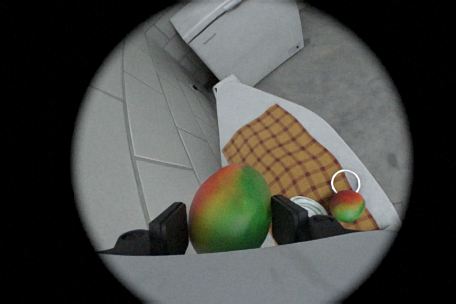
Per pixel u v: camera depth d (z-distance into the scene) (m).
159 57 1.026
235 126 0.537
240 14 0.896
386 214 0.313
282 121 0.466
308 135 0.426
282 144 0.453
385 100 1.041
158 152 0.444
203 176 0.580
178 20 0.969
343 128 1.157
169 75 0.972
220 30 0.939
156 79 0.749
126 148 0.347
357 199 0.295
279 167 0.445
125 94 0.459
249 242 0.077
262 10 0.924
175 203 0.095
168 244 0.065
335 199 0.320
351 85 1.177
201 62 1.630
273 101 0.492
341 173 0.373
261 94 0.516
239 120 0.534
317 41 1.370
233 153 0.519
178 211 0.084
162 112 0.606
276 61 1.396
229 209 0.082
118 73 0.479
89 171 0.237
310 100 1.308
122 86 0.467
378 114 1.055
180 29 0.912
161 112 0.599
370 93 1.101
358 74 1.162
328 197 0.378
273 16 0.995
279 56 1.358
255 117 0.509
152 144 0.441
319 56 1.337
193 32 0.870
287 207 0.081
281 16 1.016
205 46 0.990
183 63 1.540
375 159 1.023
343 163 0.377
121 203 0.262
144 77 0.644
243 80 1.416
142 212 0.290
